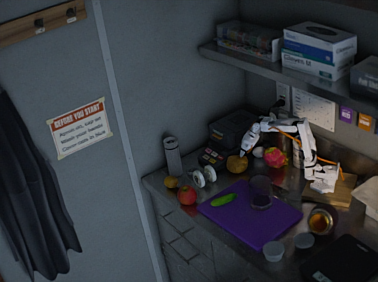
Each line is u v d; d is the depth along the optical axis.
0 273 1.449
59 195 1.476
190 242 1.678
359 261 1.215
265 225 1.421
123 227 1.807
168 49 1.644
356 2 0.991
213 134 1.761
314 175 1.534
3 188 1.361
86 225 1.689
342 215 1.423
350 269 1.196
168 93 1.715
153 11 1.549
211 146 1.785
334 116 1.583
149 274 1.997
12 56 1.298
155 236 1.935
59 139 1.496
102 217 1.724
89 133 1.562
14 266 1.546
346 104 1.211
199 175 1.625
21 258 1.477
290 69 1.409
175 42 1.652
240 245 1.376
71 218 1.636
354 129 1.528
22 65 1.328
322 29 1.348
